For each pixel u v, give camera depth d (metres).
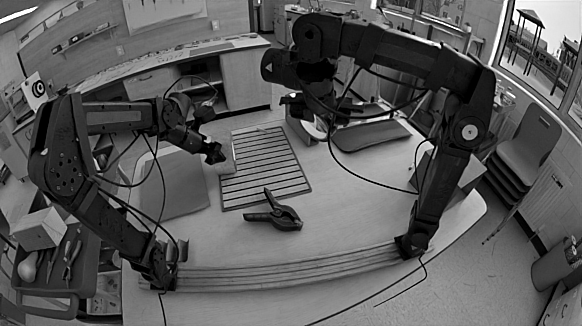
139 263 0.319
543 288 0.622
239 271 0.456
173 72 1.791
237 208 0.604
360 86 2.375
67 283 0.310
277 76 0.332
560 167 0.701
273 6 5.070
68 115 0.165
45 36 1.141
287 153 0.769
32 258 0.299
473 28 1.217
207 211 0.598
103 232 0.242
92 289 0.321
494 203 1.358
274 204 0.578
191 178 0.678
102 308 0.513
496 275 0.914
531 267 0.836
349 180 0.678
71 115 0.169
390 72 2.019
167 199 0.614
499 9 0.868
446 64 0.198
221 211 0.599
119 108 0.270
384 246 0.493
